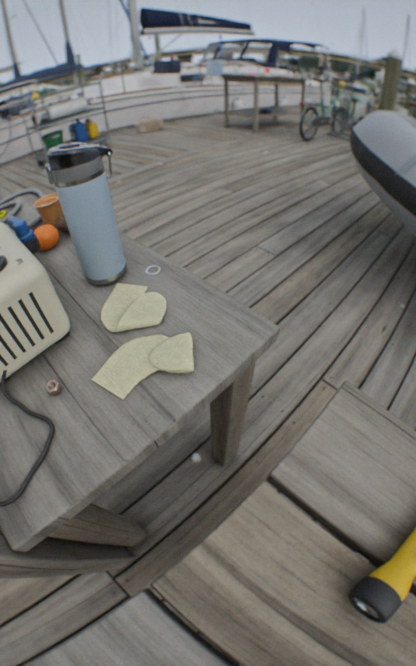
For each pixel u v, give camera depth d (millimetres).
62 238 660
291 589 202
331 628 169
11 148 3904
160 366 400
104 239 457
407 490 244
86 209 405
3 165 3832
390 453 274
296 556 222
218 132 3529
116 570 706
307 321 1271
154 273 541
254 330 446
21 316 359
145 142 3355
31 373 417
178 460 932
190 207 1983
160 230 1802
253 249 1621
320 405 1019
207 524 795
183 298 497
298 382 1086
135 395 388
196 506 834
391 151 956
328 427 303
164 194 2158
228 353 422
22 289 340
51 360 431
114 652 166
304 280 1442
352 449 284
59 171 353
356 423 302
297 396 1050
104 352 435
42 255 621
